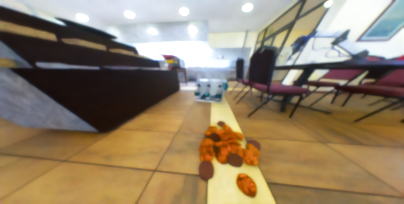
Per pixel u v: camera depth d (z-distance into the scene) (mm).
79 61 671
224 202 329
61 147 562
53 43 558
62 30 716
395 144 591
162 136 658
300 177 407
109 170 433
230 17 2534
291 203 327
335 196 345
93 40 904
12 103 487
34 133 686
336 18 1222
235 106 1216
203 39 2982
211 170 421
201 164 441
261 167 448
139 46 3989
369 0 1101
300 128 753
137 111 944
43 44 525
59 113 511
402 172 428
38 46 511
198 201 331
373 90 748
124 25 2935
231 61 3528
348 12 1178
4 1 1847
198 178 402
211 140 586
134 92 893
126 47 1249
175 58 2096
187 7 2138
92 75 573
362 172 427
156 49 4142
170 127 763
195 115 968
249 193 345
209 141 569
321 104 1296
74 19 2652
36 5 2084
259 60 745
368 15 1180
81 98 530
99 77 609
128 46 1277
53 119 565
